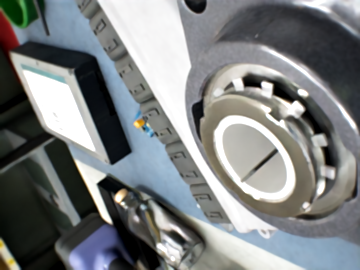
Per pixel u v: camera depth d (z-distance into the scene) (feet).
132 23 0.875
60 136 1.743
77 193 8.902
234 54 0.554
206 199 1.014
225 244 1.414
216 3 0.635
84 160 1.961
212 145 0.629
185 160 1.000
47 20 1.510
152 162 1.475
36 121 8.162
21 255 8.412
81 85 1.377
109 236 1.766
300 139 0.515
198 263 1.650
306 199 0.550
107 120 1.461
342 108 0.484
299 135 0.516
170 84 0.888
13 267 6.865
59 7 1.396
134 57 0.918
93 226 1.816
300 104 0.524
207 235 1.474
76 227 1.836
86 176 2.079
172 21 0.782
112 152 1.501
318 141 0.529
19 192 8.193
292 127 0.516
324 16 0.524
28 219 8.382
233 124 0.613
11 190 8.096
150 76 0.912
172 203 1.526
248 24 0.558
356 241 0.677
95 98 1.416
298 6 0.542
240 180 0.635
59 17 1.432
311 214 0.623
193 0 0.687
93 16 0.981
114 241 1.779
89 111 1.414
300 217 0.642
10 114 7.857
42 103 1.701
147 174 1.552
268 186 0.615
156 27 0.825
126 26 0.895
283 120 0.517
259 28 0.540
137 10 0.840
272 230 0.932
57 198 7.409
